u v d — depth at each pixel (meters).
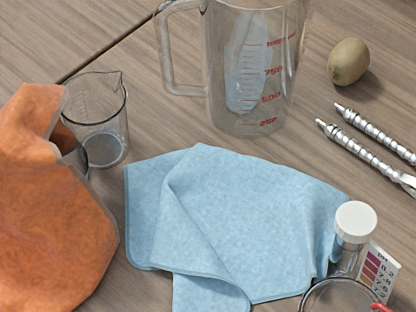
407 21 0.863
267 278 0.670
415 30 0.854
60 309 0.642
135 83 0.813
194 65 0.827
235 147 0.759
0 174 0.585
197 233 0.680
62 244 0.638
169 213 0.690
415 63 0.824
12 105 0.596
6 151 0.572
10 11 0.883
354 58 0.771
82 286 0.655
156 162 0.738
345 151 0.754
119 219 0.711
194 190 0.720
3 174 0.586
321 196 0.705
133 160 0.751
